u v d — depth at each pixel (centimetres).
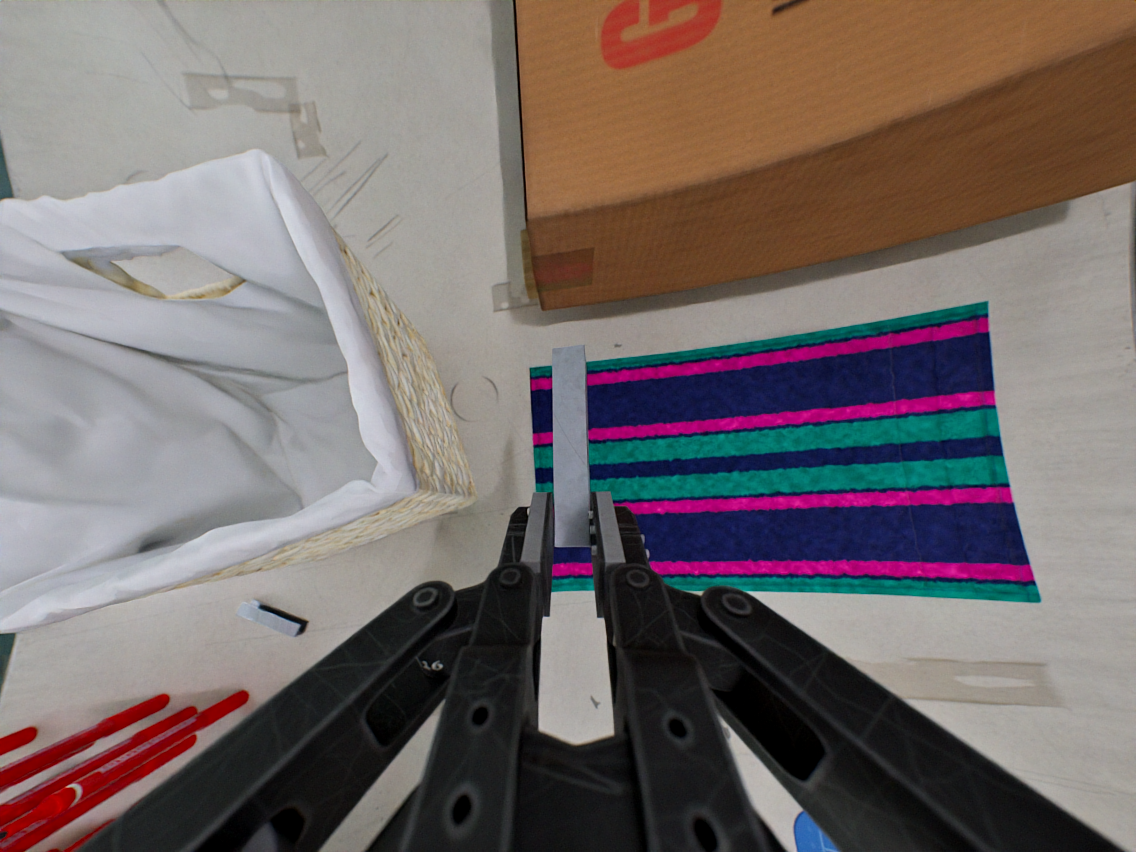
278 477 42.3
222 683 45.1
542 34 29.1
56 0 52.9
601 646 40.5
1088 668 36.5
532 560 8.4
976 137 28.1
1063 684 36.5
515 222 45.7
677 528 40.2
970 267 39.7
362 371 23.7
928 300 39.8
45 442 28.4
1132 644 36.4
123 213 26.5
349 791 6.4
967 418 38.2
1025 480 37.8
